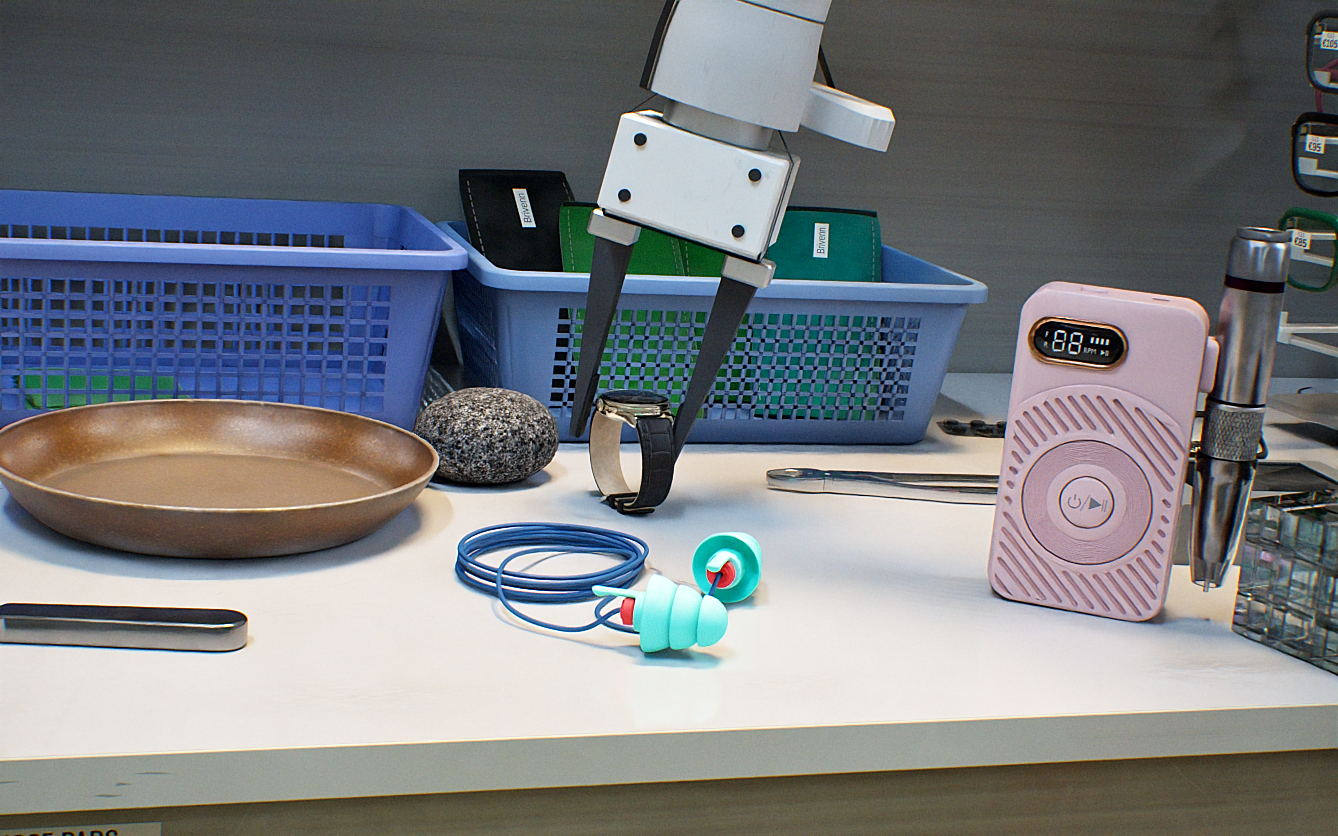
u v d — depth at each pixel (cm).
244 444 97.5
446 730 65.4
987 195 134.1
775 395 108.9
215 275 98.8
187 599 76.6
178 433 96.9
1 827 63.5
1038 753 71.3
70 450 92.7
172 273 98.1
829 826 72.4
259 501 89.1
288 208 118.0
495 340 106.0
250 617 75.0
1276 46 137.7
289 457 97.0
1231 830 77.7
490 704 68.0
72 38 114.9
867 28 128.8
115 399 105.9
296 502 89.4
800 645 76.6
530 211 120.8
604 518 92.6
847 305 107.8
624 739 66.4
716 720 68.1
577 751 66.0
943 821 73.8
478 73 122.2
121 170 117.5
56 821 64.0
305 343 101.5
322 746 63.4
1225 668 77.7
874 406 110.7
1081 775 75.1
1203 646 80.2
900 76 130.2
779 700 70.5
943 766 70.3
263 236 120.8
